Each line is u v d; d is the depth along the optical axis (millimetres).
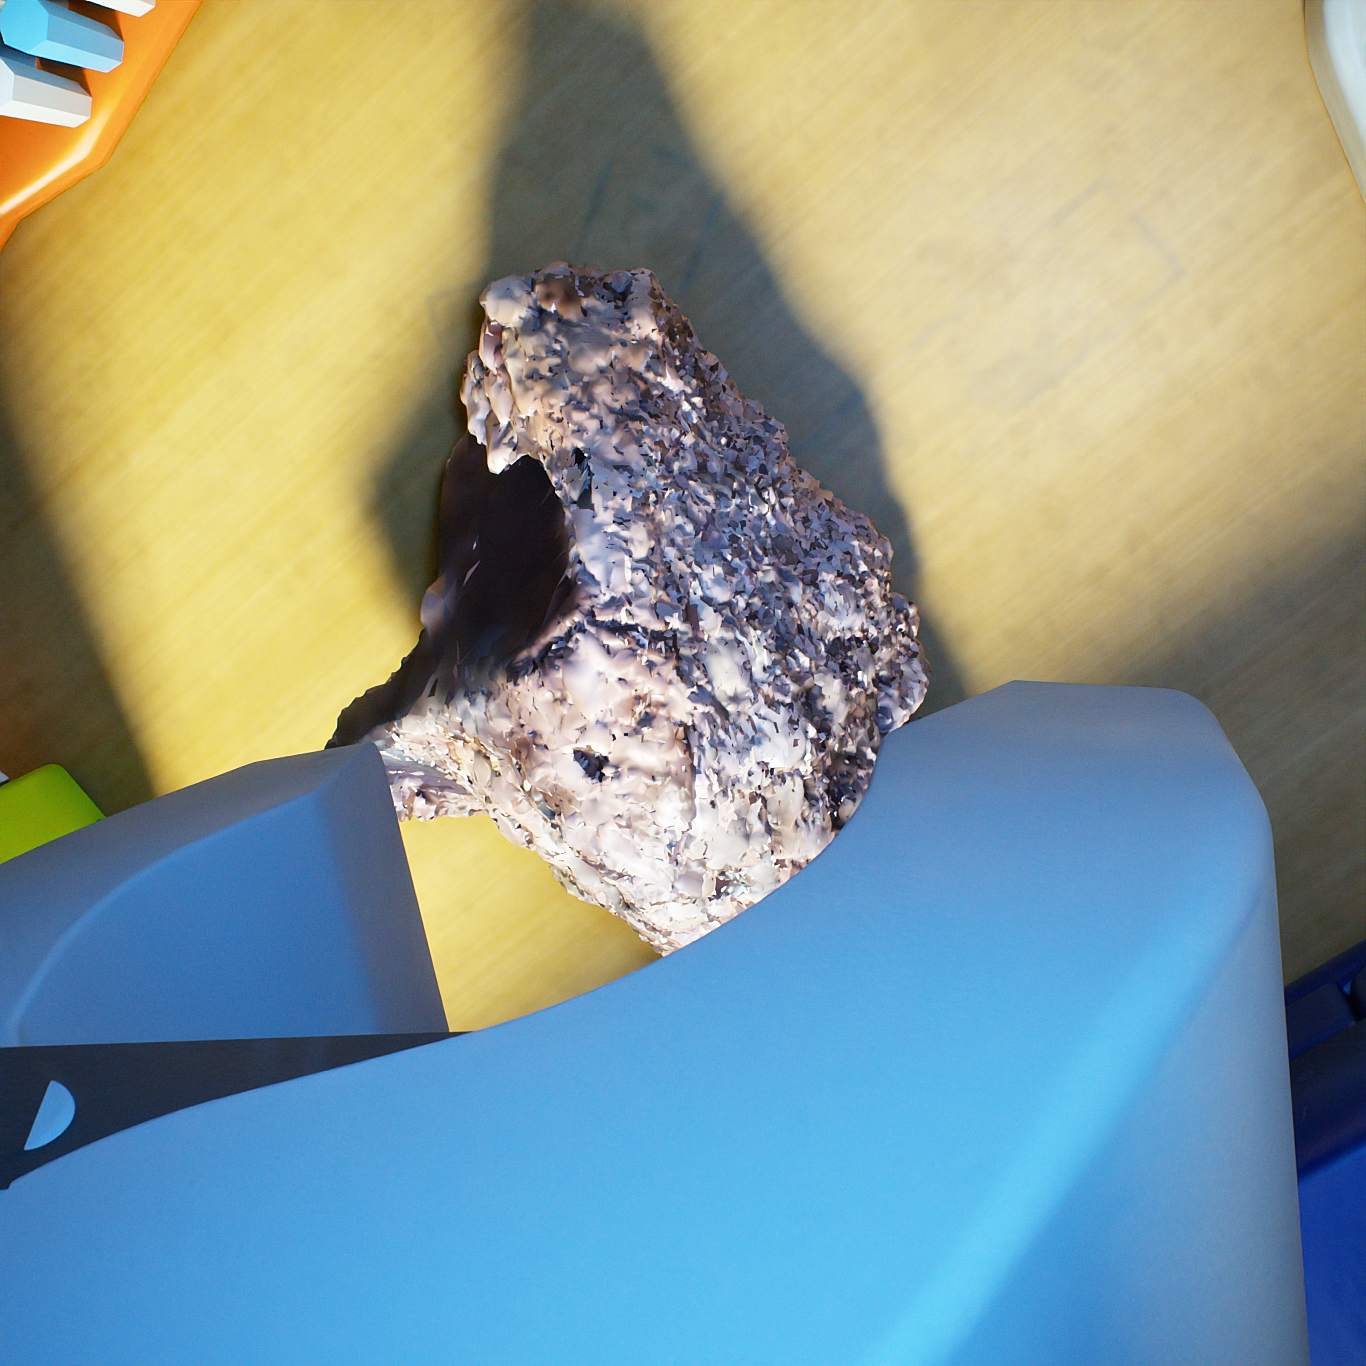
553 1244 78
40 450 295
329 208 279
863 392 270
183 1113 94
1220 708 270
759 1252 75
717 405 250
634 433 239
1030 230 262
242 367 286
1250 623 267
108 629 299
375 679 292
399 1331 75
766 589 245
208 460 290
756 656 241
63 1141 94
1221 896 99
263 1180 87
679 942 257
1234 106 254
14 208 278
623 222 272
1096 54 256
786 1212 78
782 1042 90
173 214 283
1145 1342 88
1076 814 112
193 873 133
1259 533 264
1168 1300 90
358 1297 77
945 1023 89
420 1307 76
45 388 293
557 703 235
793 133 265
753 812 243
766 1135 83
